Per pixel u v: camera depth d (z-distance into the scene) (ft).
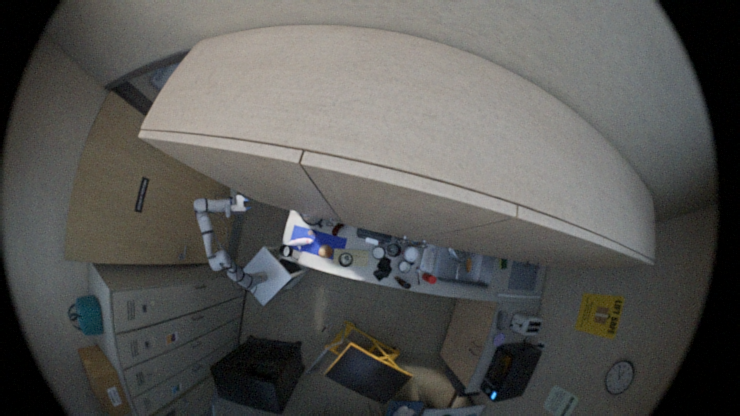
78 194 1.213
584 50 0.461
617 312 1.485
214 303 4.934
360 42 0.955
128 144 2.332
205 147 0.853
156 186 3.372
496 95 0.881
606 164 0.811
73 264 1.114
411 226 1.697
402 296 7.239
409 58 0.924
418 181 0.784
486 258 4.927
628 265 0.968
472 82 0.895
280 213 7.937
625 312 1.257
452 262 5.125
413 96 0.863
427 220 1.293
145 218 3.091
